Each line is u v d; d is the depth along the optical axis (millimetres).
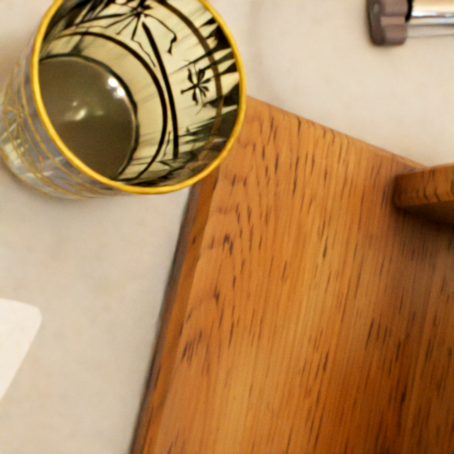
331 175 260
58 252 232
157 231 246
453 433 275
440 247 278
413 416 268
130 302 241
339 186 261
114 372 237
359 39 284
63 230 233
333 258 259
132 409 239
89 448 232
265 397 245
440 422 273
